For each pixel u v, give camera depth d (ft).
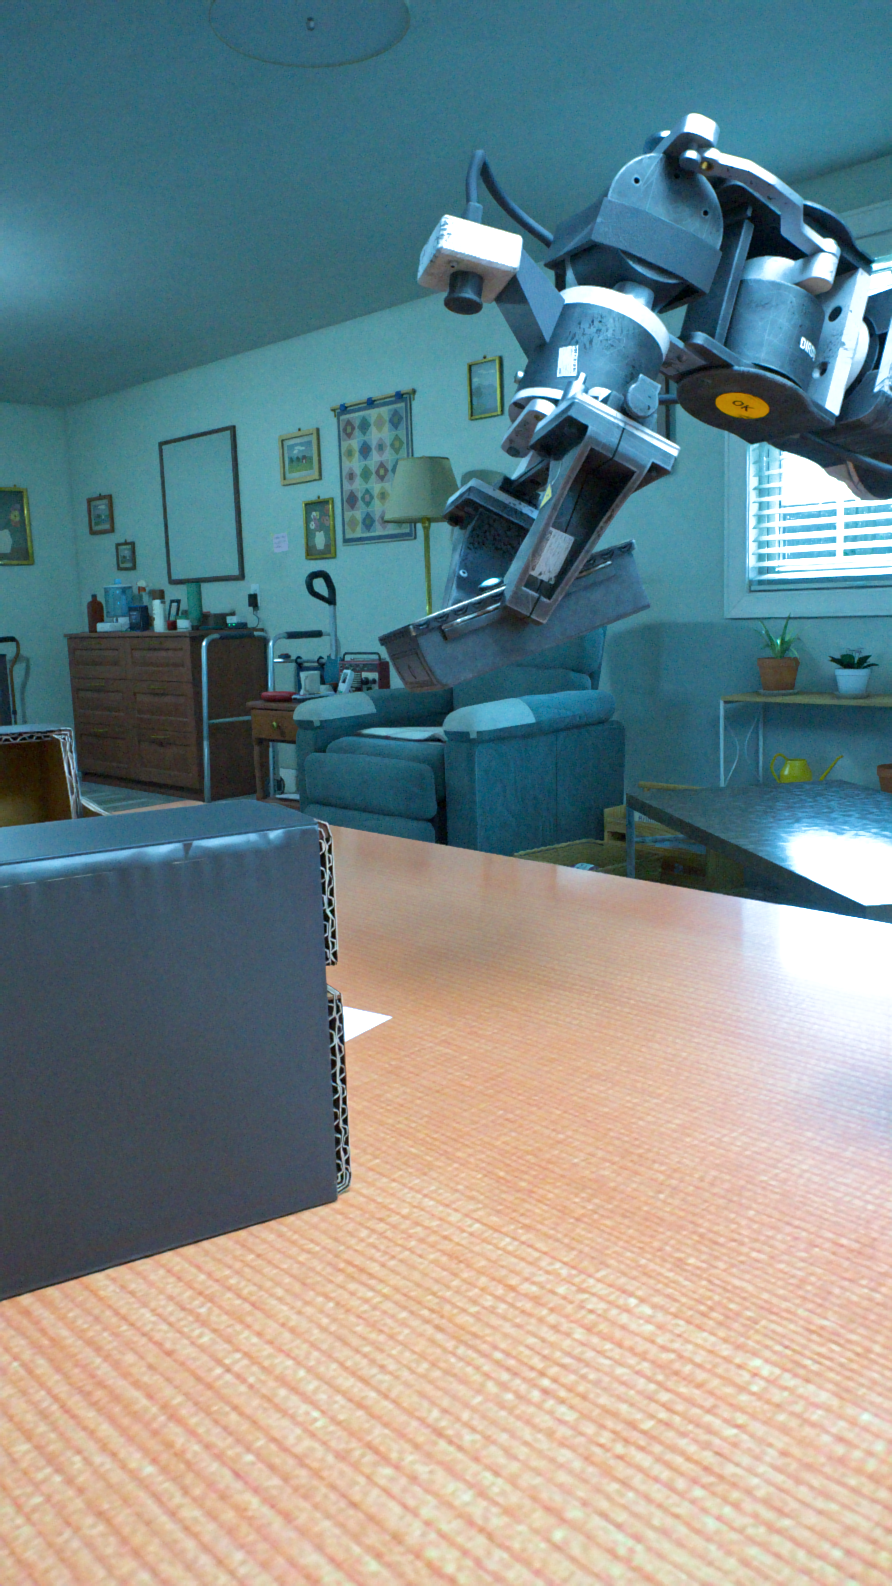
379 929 2.106
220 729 19.531
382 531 17.528
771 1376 0.867
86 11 8.286
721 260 1.819
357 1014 1.668
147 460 21.922
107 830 1.072
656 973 1.804
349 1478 0.781
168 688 19.611
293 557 19.197
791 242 1.852
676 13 8.622
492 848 11.664
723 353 1.752
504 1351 0.908
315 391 18.246
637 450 1.434
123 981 1.014
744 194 1.767
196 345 18.757
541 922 2.113
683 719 14.219
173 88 9.551
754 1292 0.972
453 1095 1.383
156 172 11.353
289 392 18.699
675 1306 0.957
